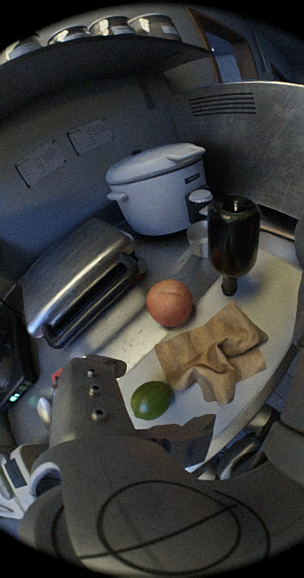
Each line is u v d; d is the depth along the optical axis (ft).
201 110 0.892
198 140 1.225
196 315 1.003
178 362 0.837
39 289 0.982
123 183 1.075
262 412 0.995
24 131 0.678
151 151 1.052
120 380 0.886
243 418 0.605
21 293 1.492
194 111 0.939
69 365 0.272
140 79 0.873
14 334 1.153
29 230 1.336
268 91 0.388
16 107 0.393
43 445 0.584
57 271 1.025
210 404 0.695
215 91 0.637
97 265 0.955
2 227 1.086
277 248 1.113
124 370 0.587
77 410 0.165
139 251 1.502
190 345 0.862
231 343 0.709
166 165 0.906
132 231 1.741
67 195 1.438
